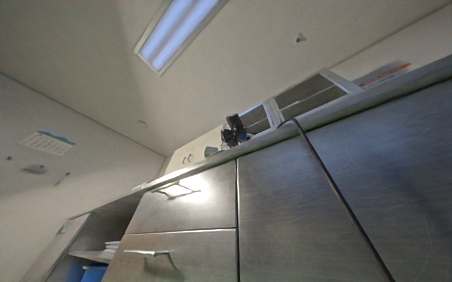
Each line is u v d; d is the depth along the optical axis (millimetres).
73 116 1832
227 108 1825
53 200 1433
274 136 288
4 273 1093
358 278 132
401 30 1143
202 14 1060
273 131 298
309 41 1214
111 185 1905
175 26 1119
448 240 116
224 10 1054
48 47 1259
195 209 333
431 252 118
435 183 138
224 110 1853
